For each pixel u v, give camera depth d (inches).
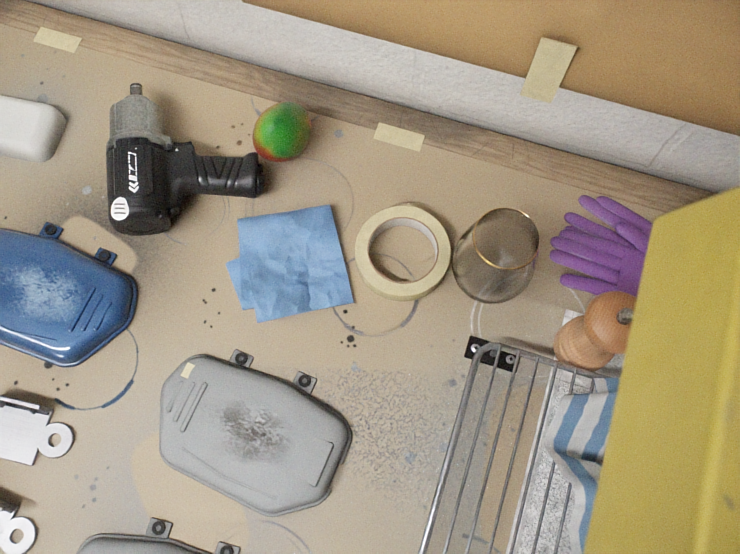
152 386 29.74
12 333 29.58
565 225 32.02
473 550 27.56
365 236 30.91
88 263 30.65
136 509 28.14
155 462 28.73
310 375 29.85
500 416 27.34
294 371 29.91
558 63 19.26
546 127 32.33
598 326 25.01
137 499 28.26
